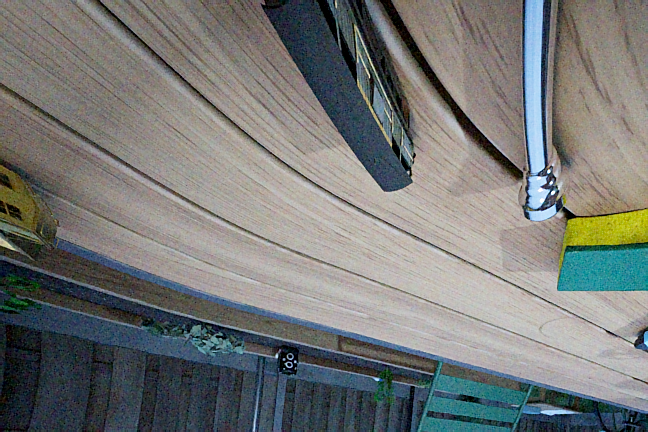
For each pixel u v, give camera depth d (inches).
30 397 124.96
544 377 27.66
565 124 6.63
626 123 6.71
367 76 5.70
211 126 7.99
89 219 12.67
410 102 6.52
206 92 7.46
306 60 5.36
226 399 146.79
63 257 44.89
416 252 10.97
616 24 5.84
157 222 11.56
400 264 11.82
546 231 9.33
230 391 147.58
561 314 14.88
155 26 7.04
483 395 47.36
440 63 6.06
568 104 6.40
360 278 13.16
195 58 7.11
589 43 5.91
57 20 7.72
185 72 7.35
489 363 24.56
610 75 6.19
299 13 5.08
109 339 130.00
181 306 48.60
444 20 5.77
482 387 46.64
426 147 7.16
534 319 15.72
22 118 9.84
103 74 8.09
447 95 6.62
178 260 13.58
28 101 9.59
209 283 15.05
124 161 9.97
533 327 16.74
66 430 126.20
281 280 13.83
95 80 8.27
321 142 7.47
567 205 8.30
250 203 9.61
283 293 15.16
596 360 21.54
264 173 8.55
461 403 46.23
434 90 6.46
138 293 46.79
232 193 9.44
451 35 5.85
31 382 125.05
